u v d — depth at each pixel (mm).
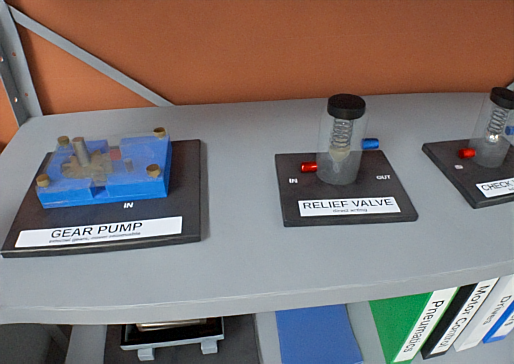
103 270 346
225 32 579
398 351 600
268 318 734
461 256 357
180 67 607
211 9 555
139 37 568
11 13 494
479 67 664
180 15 555
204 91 638
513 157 471
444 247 367
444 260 353
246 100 658
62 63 575
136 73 604
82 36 553
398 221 389
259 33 586
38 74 579
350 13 581
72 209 394
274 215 406
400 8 582
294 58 619
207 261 355
